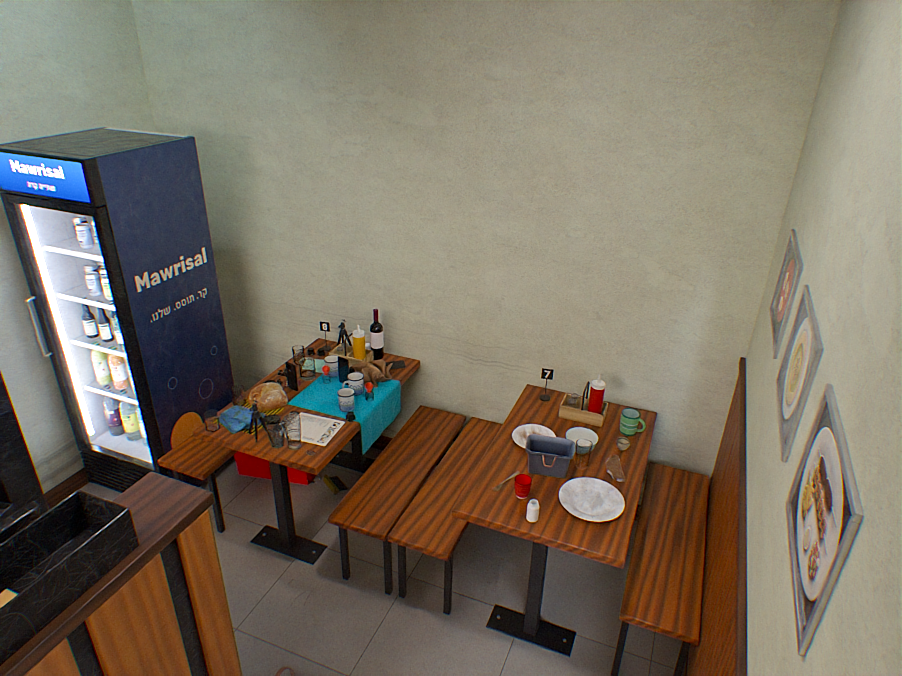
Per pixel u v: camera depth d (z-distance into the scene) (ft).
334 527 11.620
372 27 9.966
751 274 9.345
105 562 5.421
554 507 8.619
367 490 10.301
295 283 12.745
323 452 9.595
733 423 9.380
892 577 2.685
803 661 3.683
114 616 5.509
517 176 10.077
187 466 10.751
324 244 12.069
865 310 3.907
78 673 5.258
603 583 10.592
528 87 9.445
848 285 4.452
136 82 11.876
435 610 10.044
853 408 3.734
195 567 6.405
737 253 9.297
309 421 10.301
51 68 10.347
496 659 9.300
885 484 2.983
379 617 9.906
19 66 9.878
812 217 6.501
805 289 5.868
